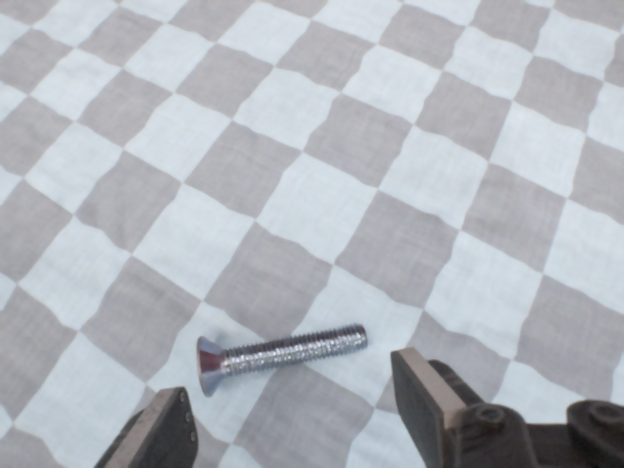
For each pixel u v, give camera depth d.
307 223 0.171
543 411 0.139
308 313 0.157
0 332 0.158
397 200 0.174
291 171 0.181
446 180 0.176
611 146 0.180
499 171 0.177
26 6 0.236
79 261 0.169
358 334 0.143
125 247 0.171
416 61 0.203
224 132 0.191
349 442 0.138
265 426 0.142
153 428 0.080
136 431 0.079
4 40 0.225
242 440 0.140
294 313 0.157
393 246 0.166
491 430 0.061
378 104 0.193
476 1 0.220
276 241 0.169
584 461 0.056
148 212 0.177
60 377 0.150
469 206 0.171
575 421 0.059
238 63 0.208
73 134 0.196
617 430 0.056
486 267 0.161
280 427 0.141
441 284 0.159
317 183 0.178
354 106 0.193
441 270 0.161
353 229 0.169
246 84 0.202
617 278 0.156
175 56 0.212
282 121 0.192
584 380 0.142
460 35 0.210
